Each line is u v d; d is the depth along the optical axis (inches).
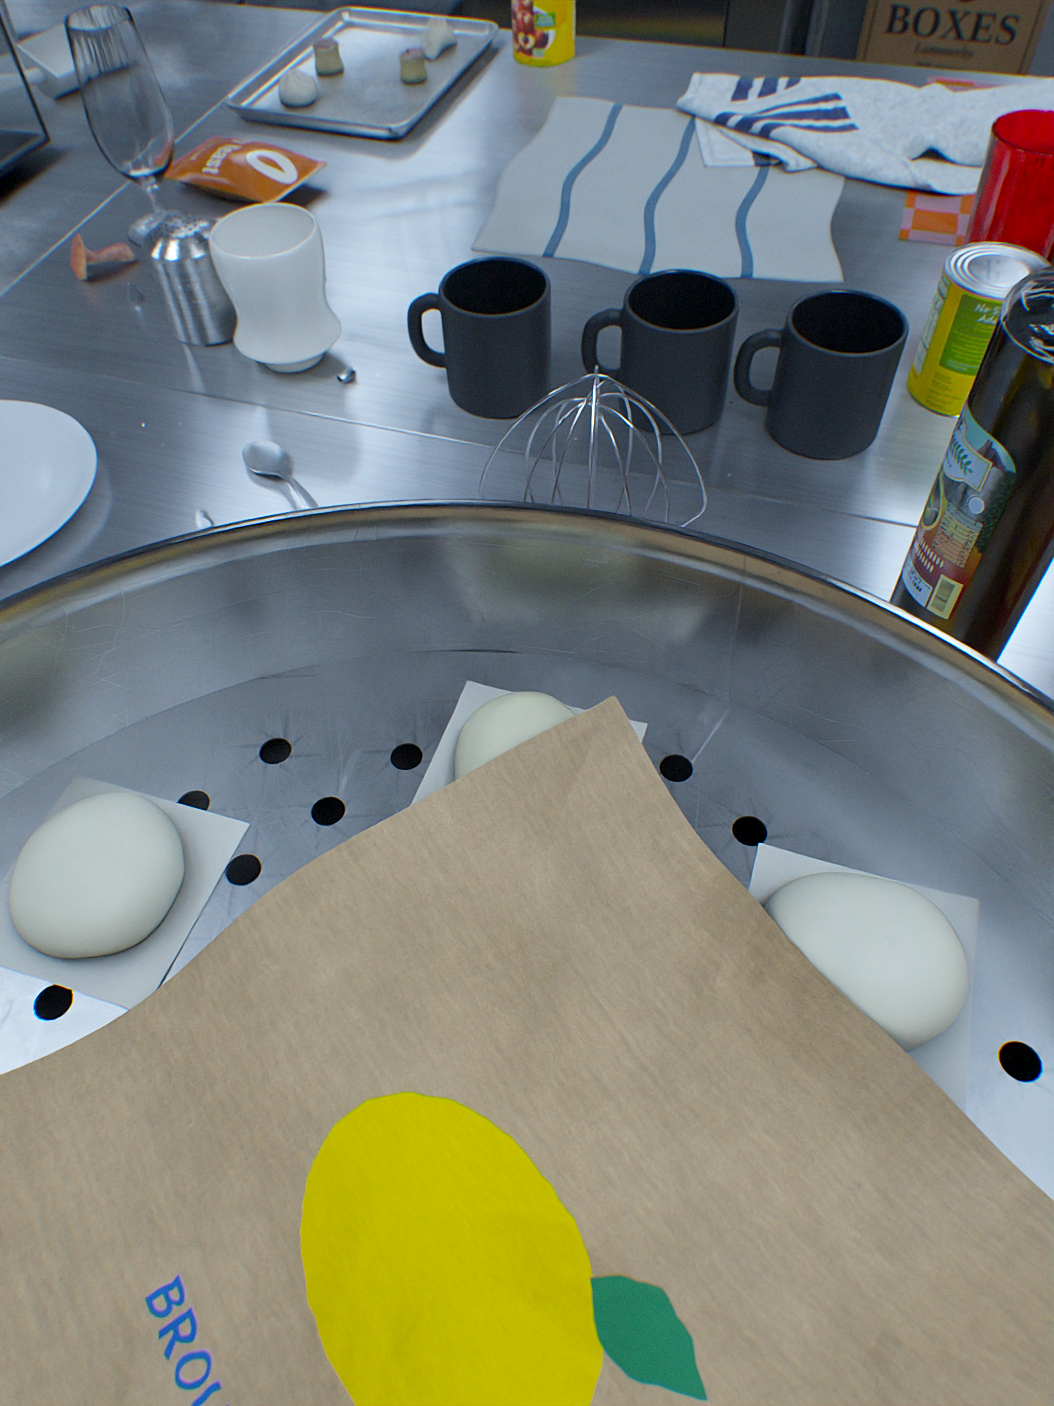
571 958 14.16
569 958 14.15
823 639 14.82
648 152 41.84
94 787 16.41
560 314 34.78
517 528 15.41
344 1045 12.48
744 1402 10.77
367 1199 11.66
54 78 45.84
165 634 16.15
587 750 15.27
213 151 40.03
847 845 15.34
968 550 20.05
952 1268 11.48
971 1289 11.25
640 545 15.09
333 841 15.67
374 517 15.32
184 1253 12.11
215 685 17.47
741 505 28.58
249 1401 11.07
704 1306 11.46
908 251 36.54
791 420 29.16
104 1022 14.02
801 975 13.06
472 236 38.20
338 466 30.20
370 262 37.28
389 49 49.07
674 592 15.68
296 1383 10.98
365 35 50.25
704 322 30.59
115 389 32.95
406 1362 10.61
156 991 14.06
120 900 14.18
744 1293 11.60
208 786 16.37
